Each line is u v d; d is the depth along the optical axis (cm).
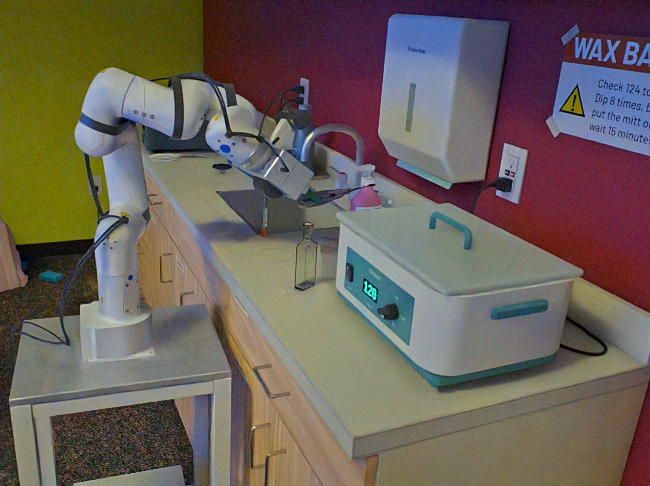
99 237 118.7
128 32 333.6
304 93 226.8
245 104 117.8
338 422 86.0
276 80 253.3
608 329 110.5
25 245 348.9
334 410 87.4
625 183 107.4
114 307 124.8
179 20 342.0
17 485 193.1
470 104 131.2
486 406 91.0
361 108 190.5
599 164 112.0
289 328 108.7
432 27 132.0
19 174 335.5
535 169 126.5
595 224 114.0
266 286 124.2
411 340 93.5
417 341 92.0
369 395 91.3
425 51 135.1
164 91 112.5
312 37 218.1
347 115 199.3
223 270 134.3
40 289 319.8
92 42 328.1
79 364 124.0
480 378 97.4
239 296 124.9
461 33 124.7
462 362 90.1
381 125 154.9
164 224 207.6
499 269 92.8
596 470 108.9
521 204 131.1
